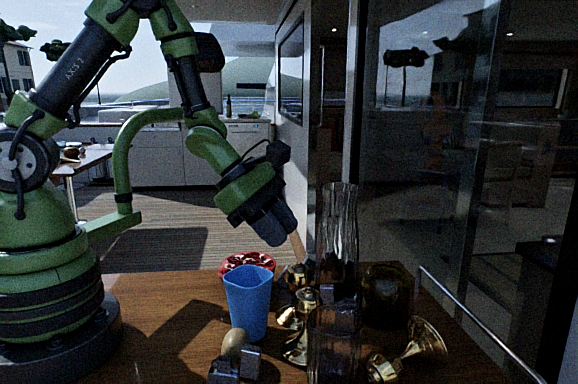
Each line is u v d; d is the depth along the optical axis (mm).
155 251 2953
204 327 586
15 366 441
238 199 504
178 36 478
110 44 453
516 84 7741
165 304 649
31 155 434
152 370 494
